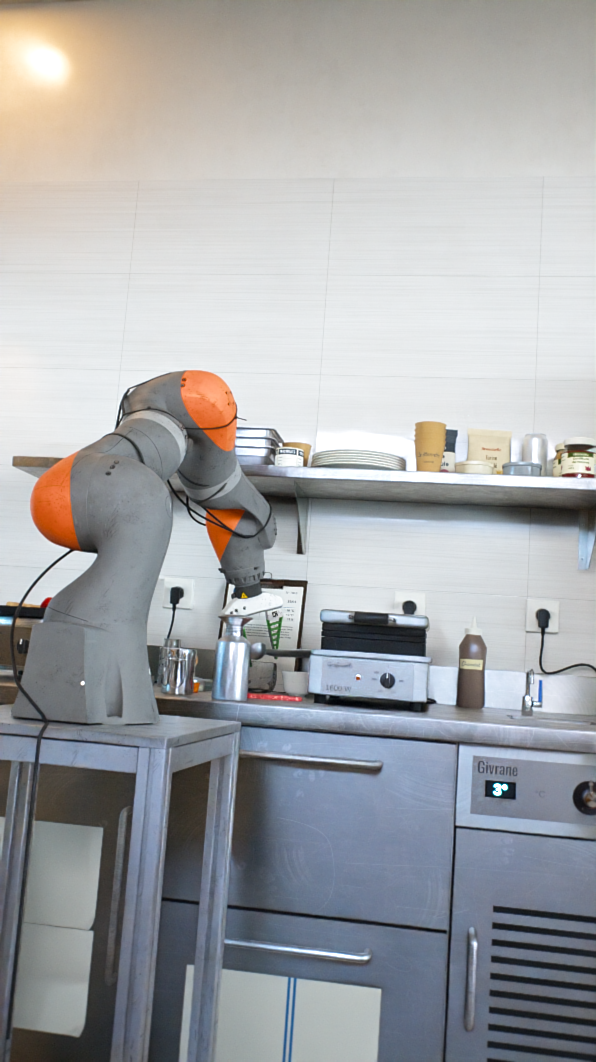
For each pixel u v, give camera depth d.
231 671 1.949
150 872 1.309
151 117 2.908
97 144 2.923
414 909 1.797
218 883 1.649
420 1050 1.760
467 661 2.406
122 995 1.292
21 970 1.892
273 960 1.822
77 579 1.552
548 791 1.794
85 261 2.869
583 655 2.486
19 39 3.019
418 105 2.780
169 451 1.745
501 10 2.783
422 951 1.784
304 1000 1.802
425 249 2.711
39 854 1.920
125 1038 1.290
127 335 2.813
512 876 1.782
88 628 1.470
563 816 1.783
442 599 2.563
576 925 1.753
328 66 2.842
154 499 1.559
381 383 2.674
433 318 2.678
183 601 2.653
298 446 2.513
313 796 1.855
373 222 2.746
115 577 1.526
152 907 1.305
